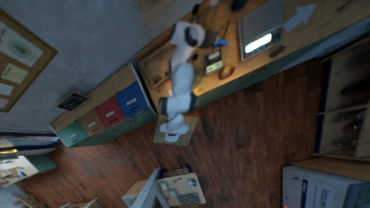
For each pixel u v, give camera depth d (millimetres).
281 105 1461
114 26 690
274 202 2155
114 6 600
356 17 646
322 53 1141
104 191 3334
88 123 1389
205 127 1811
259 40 750
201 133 1871
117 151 2487
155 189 1631
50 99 1120
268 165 1857
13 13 508
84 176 3219
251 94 1480
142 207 1066
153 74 1009
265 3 676
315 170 1444
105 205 3699
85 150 2711
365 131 1113
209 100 1425
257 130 1658
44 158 3027
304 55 1029
